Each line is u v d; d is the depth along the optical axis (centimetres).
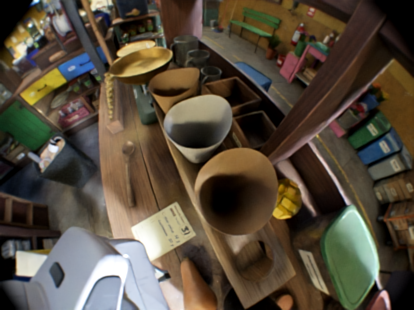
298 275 23.7
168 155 35.1
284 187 30.2
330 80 7.9
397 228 75.0
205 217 13.1
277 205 28.8
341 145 149.0
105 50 39.8
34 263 20.1
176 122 19.9
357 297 11.3
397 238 73.9
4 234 35.1
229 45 254.6
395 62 59.5
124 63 27.8
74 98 105.1
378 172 117.9
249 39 272.5
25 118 77.9
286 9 149.6
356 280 12.8
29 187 103.8
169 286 22.7
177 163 22.1
